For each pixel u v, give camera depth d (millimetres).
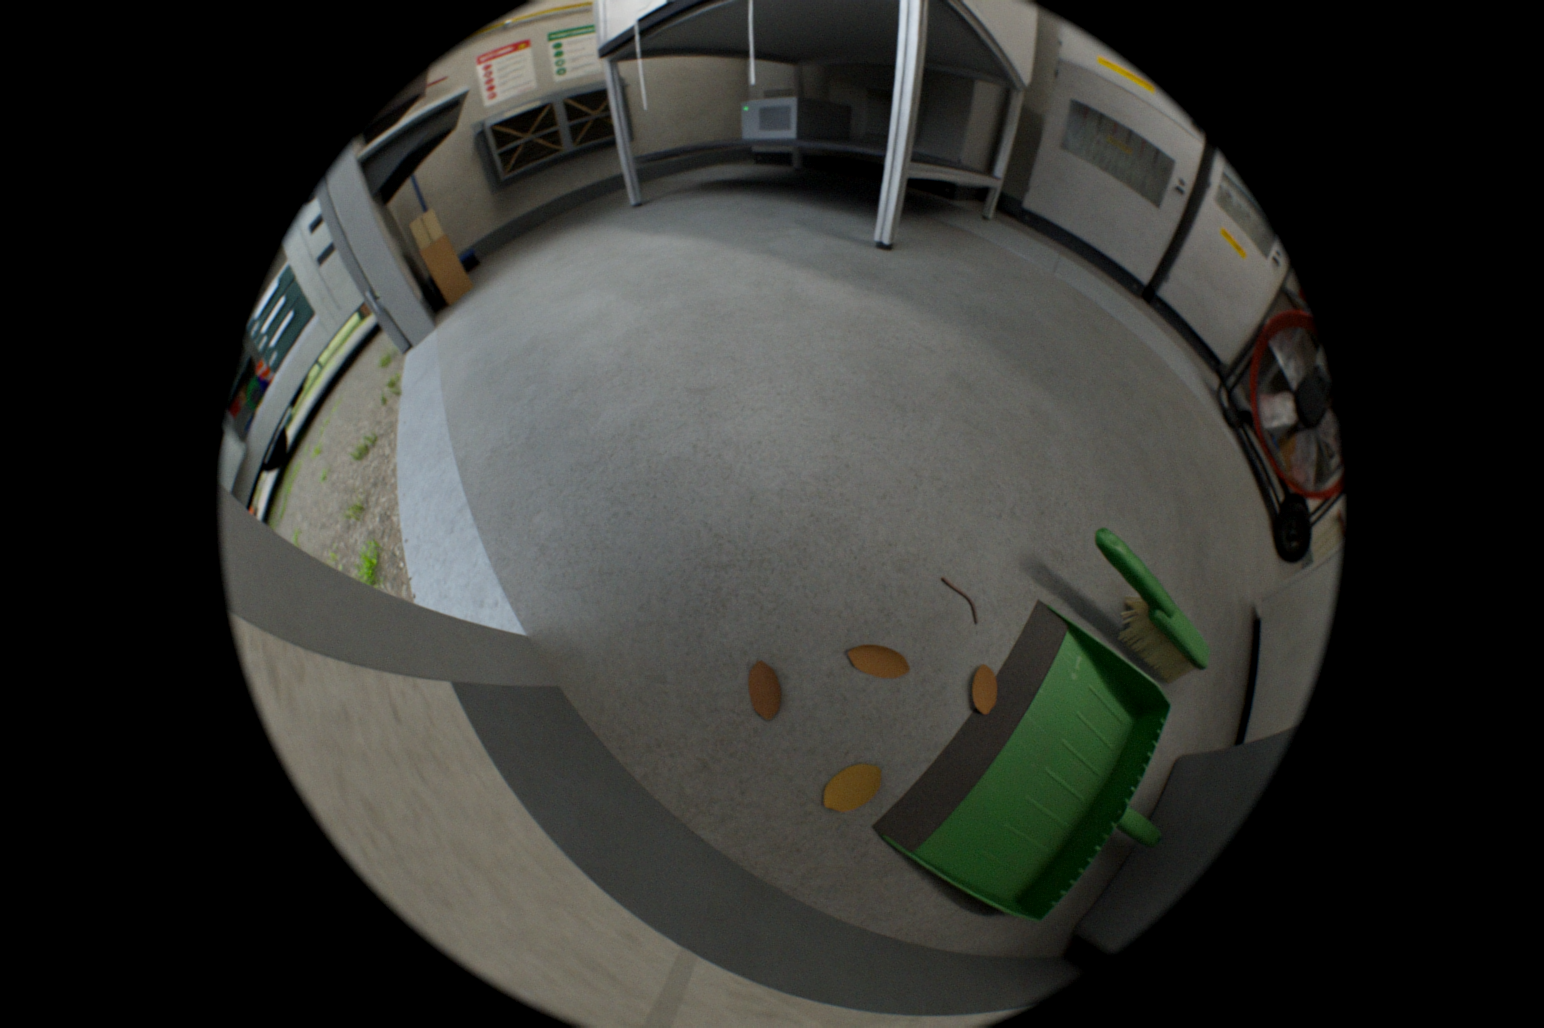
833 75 703
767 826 167
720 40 336
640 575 257
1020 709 193
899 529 276
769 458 309
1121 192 486
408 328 498
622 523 279
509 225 975
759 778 186
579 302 489
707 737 200
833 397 347
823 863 150
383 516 284
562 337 432
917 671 221
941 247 623
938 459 310
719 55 452
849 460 308
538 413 350
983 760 177
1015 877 112
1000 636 229
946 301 469
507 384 386
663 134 1148
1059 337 454
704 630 238
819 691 217
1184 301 609
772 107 589
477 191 672
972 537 271
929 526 276
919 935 96
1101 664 201
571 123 697
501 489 298
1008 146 569
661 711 208
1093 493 292
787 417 333
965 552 264
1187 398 440
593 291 507
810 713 210
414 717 66
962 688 212
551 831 81
